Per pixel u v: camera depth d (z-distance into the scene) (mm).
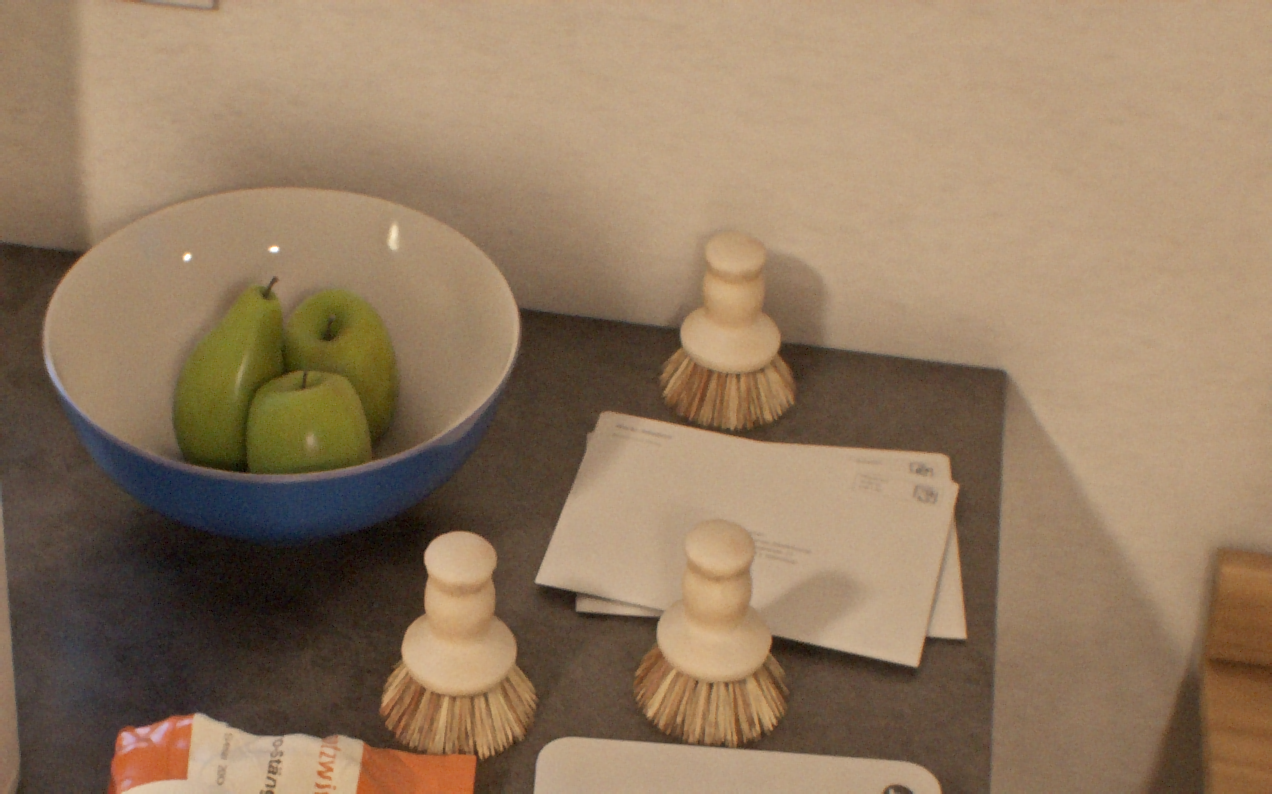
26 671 1607
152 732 1486
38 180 1931
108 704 1586
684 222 1847
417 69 1836
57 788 1533
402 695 1574
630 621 1645
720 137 1815
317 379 1676
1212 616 1855
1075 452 1866
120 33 1868
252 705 1586
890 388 1828
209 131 1888
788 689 1600
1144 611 1910
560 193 1856
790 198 1824
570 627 1641
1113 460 1863
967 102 1770
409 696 1569
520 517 1720
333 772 1464
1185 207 1773
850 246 1831
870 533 1694
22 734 1566
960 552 1697
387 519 1628
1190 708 1938
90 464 1759
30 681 1601
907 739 1568
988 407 1812
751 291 1776
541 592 1665
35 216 1945
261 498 1577
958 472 1759
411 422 1741
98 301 1746
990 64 1756
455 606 1535
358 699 1591
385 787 1481
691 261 1859
